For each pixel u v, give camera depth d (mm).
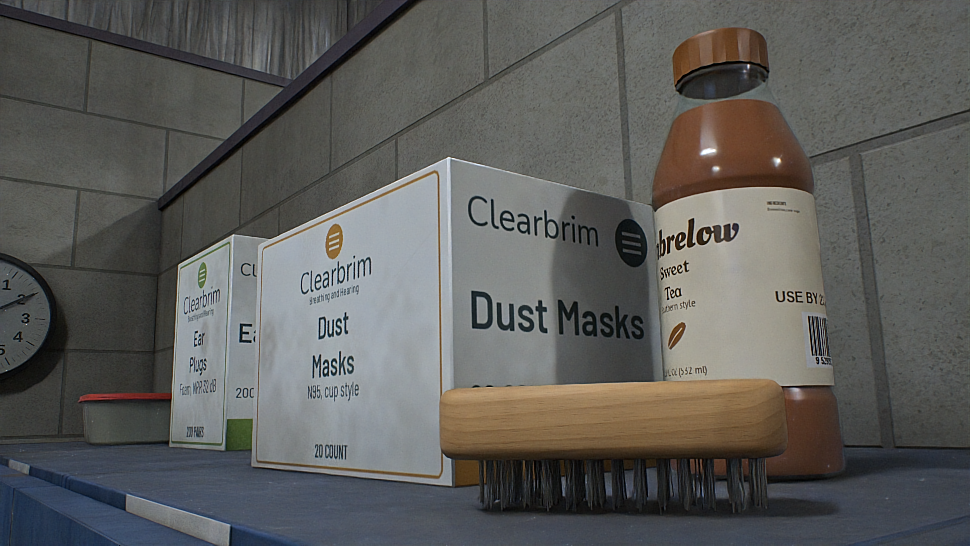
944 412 456
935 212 470
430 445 305
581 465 224
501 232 328
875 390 490
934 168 473
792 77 558
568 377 340
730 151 301
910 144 486
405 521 205
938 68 477
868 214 504
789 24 564
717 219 299
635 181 672
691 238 305
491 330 316
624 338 368
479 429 206
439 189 318
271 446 424
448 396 212
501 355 317
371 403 344
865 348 497
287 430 410
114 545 211
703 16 628
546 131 776
